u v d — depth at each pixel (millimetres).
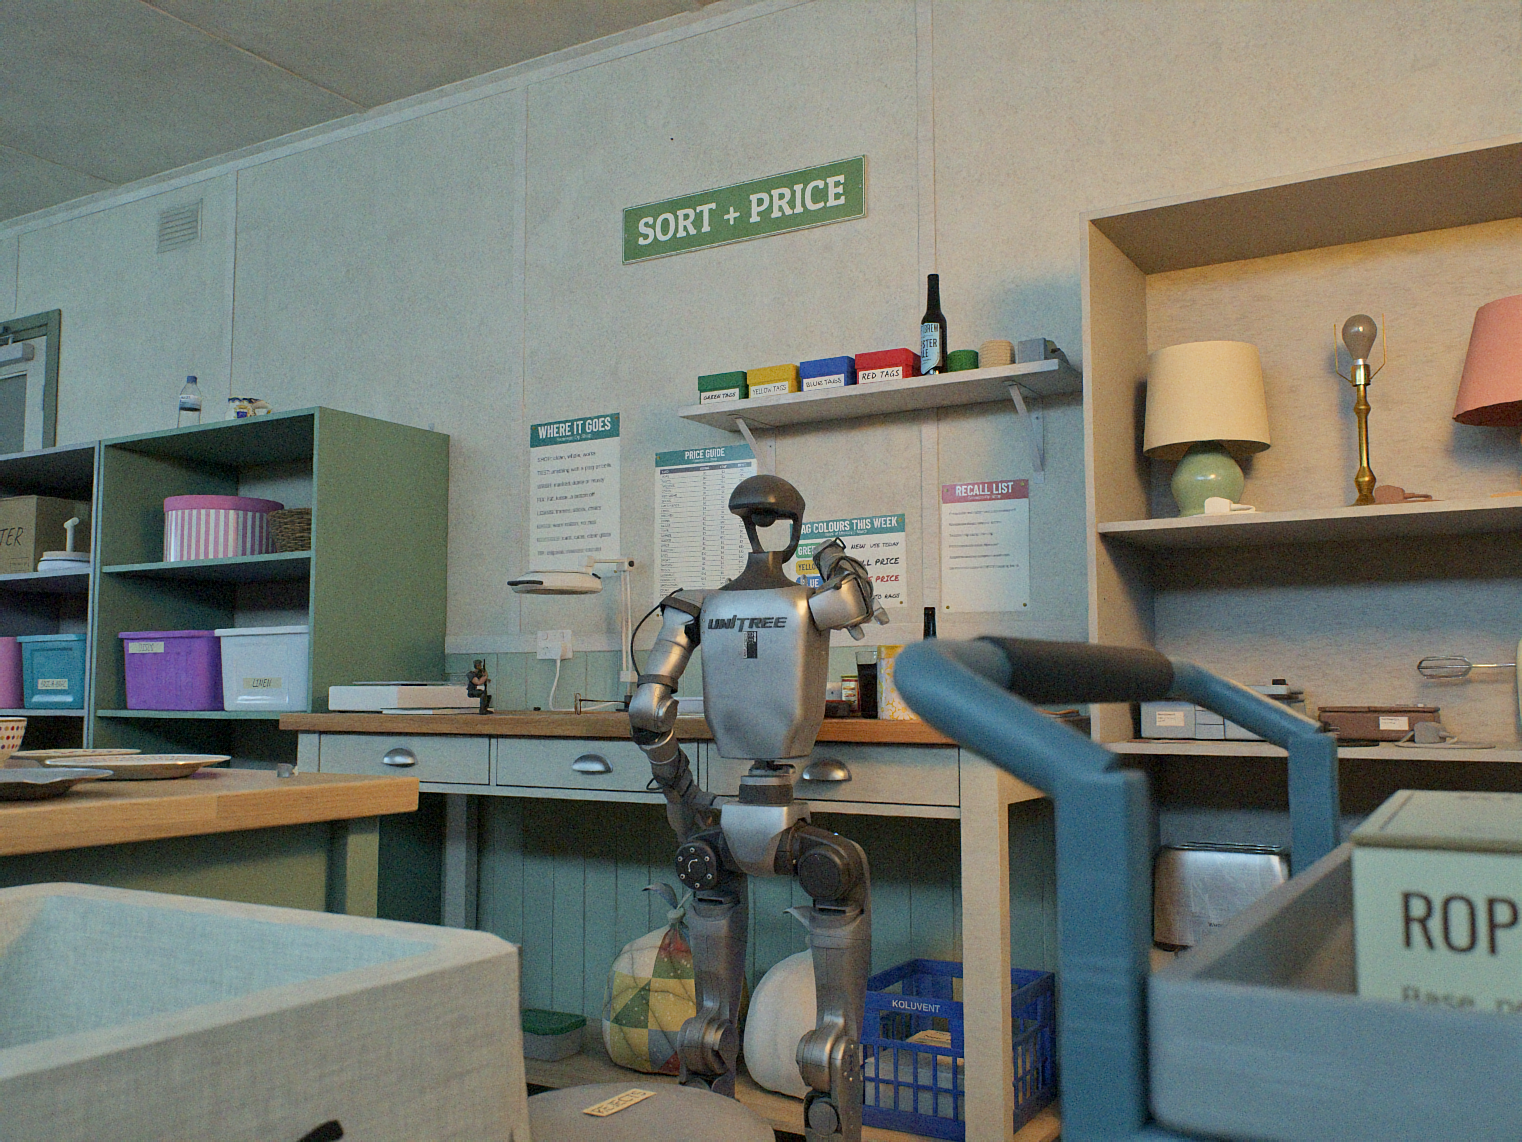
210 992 934
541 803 3517
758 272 3299
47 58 3661
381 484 3554
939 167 3070
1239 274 2703
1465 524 2318
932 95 3086
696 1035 2277
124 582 3865
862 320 3143
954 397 2919
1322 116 2654
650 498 3415
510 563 3628
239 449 3908
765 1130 1306
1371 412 2560
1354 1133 398
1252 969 525
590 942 3405
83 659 3867
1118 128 2863
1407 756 2145
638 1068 2811
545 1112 1294
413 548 3642
